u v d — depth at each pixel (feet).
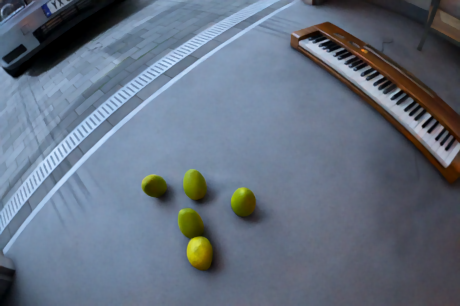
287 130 3.039
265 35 4.422
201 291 2.044
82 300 1.959
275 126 3.091
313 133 2.978
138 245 2.342
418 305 1.662
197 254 2.047
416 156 2.632
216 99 3.472
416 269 1.885
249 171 2.756
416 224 2.158
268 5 5.309
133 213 2.563
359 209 2.362
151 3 6.456
